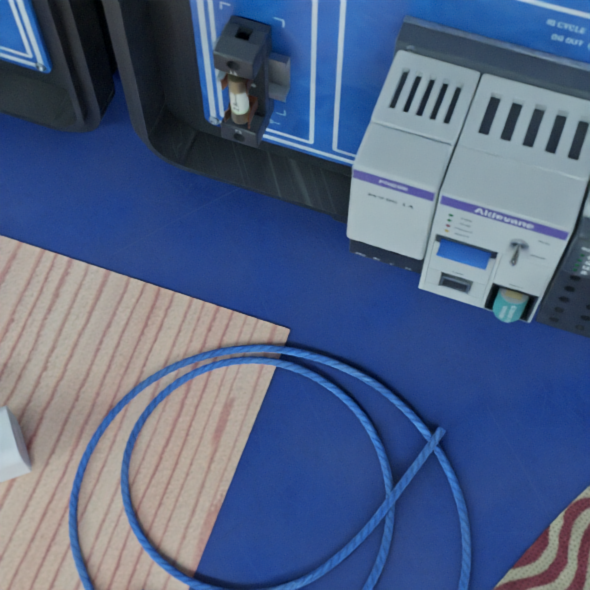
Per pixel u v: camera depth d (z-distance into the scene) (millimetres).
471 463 648
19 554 627
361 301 691
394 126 526
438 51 538
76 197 722
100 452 651
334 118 644
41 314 687
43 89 727
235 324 683
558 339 680
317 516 635
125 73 644
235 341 679
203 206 719
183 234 711
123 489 637
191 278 698
